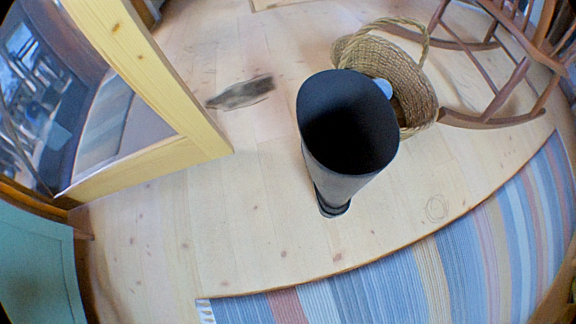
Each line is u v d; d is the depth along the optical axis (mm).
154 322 384
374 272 401
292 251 449
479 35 737
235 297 411
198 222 498
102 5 105
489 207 398
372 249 427
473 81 583
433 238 405
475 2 1049
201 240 479
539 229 297
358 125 290
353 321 363
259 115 603
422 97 450
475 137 492
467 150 481
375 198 472
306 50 702
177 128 387
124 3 126
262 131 580
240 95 644
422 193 459
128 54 193
